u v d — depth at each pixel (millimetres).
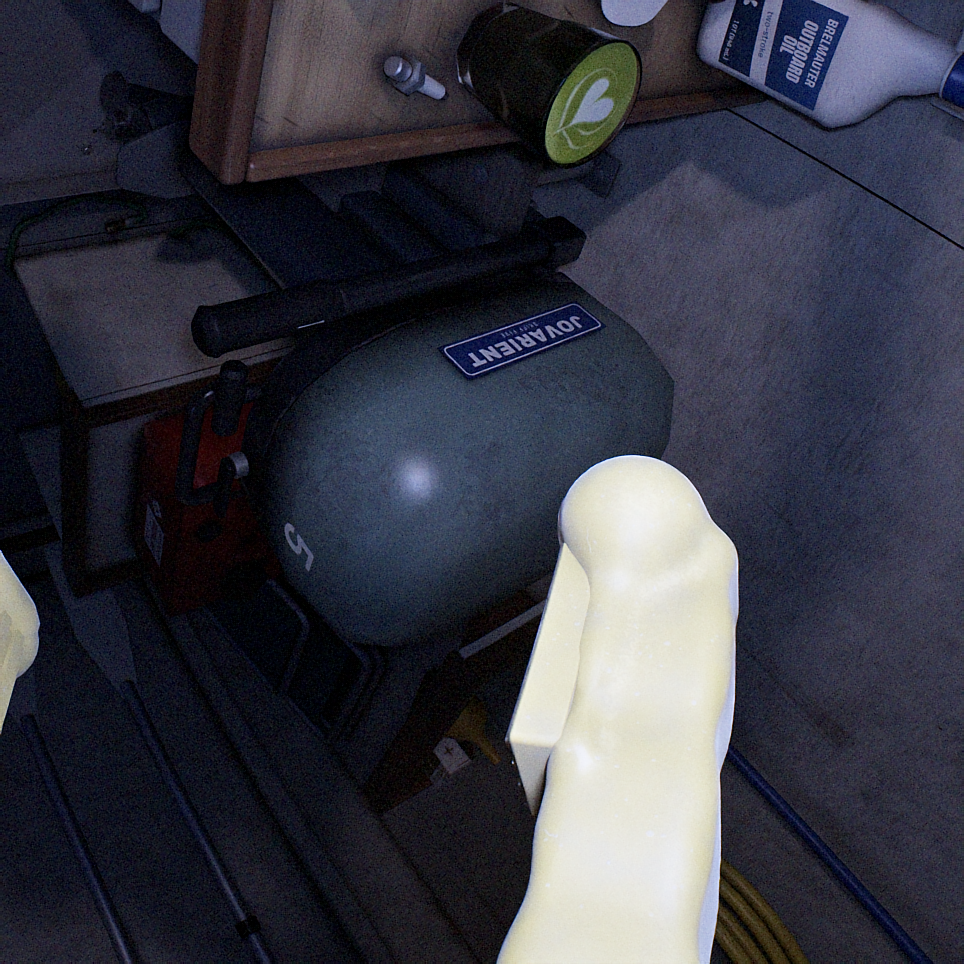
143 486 1381
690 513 88
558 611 87
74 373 1317
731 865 781
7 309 1614
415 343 654
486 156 893
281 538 653
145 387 1317
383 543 560
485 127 557
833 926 716
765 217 782
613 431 632
